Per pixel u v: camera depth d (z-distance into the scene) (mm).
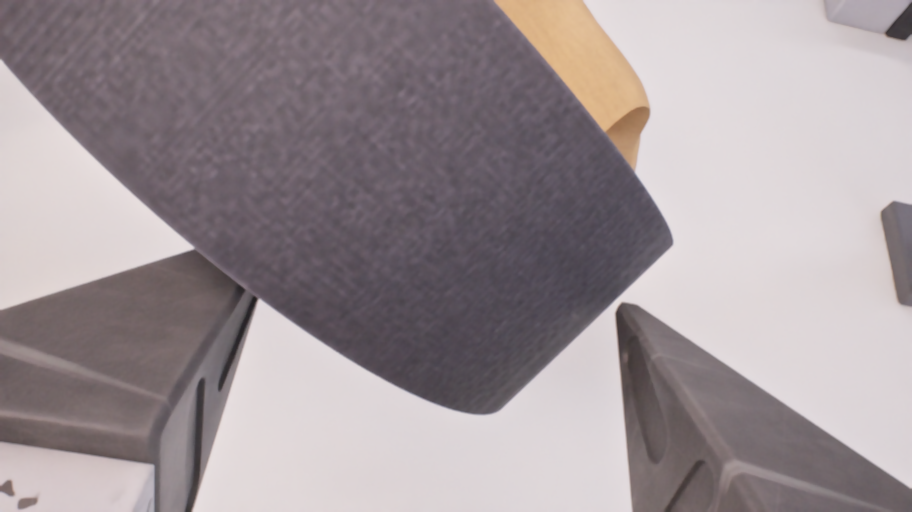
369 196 89
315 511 263
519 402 297
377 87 85
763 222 369
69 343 77
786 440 95
